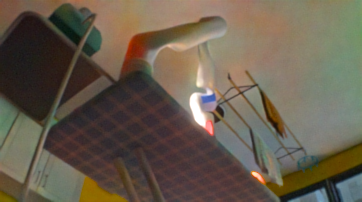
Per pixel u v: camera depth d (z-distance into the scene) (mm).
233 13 2166
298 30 2240
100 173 770
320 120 2924
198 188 808
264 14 2161
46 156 2300
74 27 520
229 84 2627
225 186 800
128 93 576
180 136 658
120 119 626
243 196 838
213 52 2405
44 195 2107
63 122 644
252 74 2547
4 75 567
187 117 626
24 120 2273
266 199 852
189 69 2525
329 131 3040
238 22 2215
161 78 2597
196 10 2158
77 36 528
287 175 3597
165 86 2657
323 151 3279
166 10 2162
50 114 321
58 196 2208
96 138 671
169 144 678
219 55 2423
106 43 2361
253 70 2517
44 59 540
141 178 779
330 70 2491
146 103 593
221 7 2136
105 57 2454
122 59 2466
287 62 2451
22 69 556
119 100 589
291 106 2795
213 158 712
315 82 2588
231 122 2956
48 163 2284
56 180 2271
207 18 1178
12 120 2171
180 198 849
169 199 854
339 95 2688
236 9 2143
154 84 573
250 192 823
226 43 2344
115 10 2164
